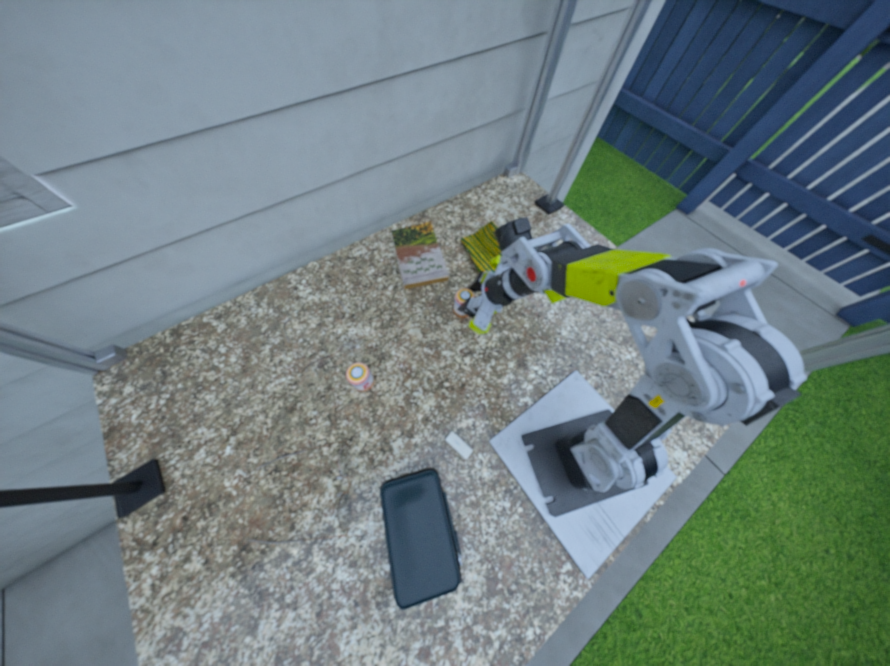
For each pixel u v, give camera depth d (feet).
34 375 1.834
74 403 2.134
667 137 6.889
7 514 2.605
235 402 1.725
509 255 1.360
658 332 0.763
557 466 1.572
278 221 1.985
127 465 1.557
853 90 4.666
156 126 1.301
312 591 1.346
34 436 2.168
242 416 1.690
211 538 1.424
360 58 1.549
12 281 1.423
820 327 5.593
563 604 1.355
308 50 1.407
